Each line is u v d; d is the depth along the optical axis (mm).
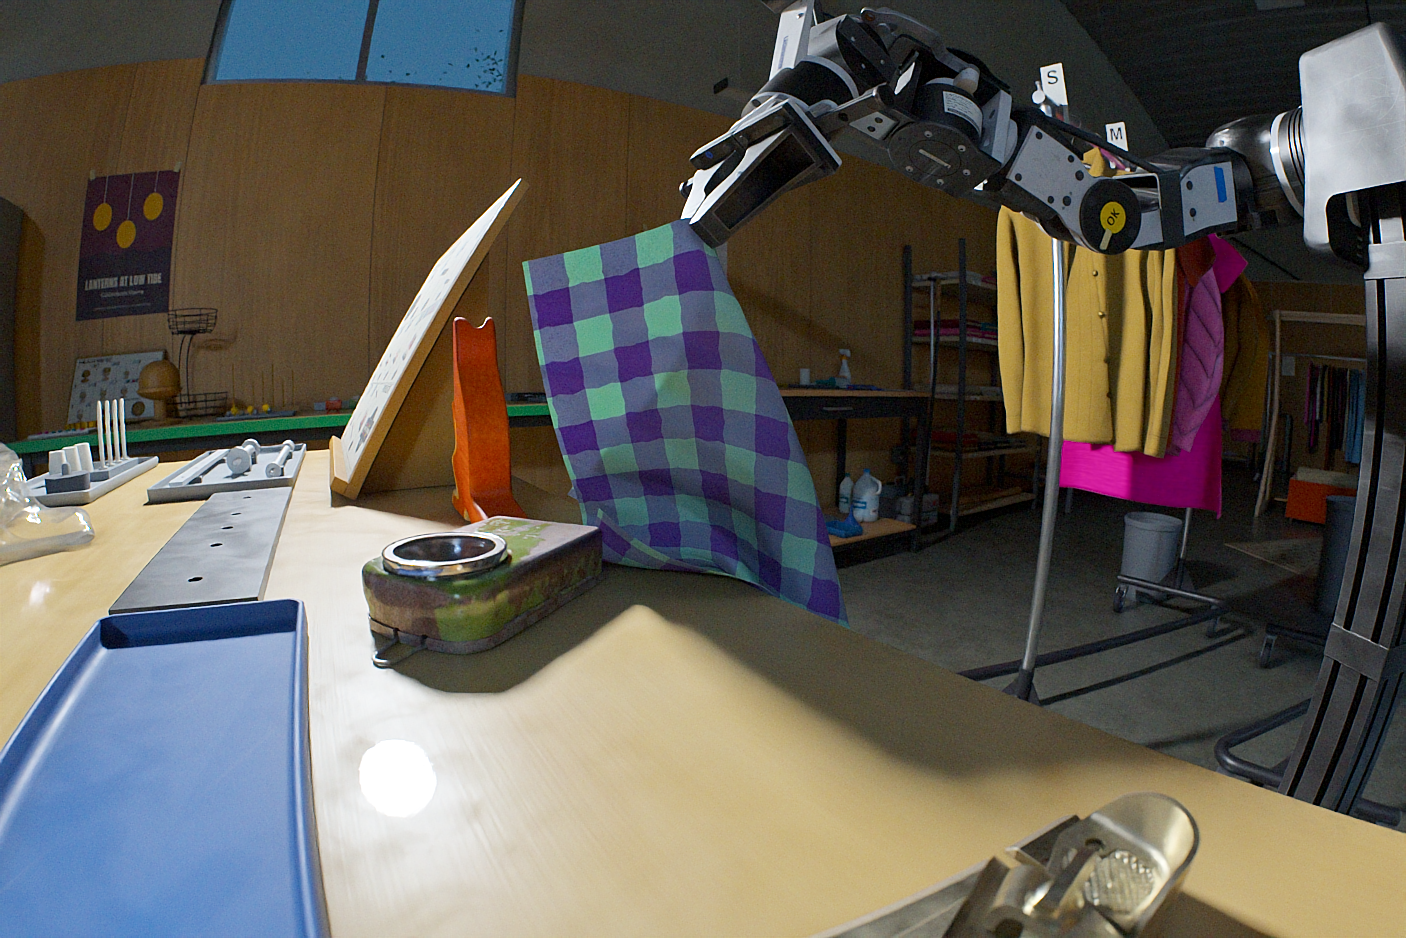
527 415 2217
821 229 3673
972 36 4411
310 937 72
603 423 343
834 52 344
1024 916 83
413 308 798
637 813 139
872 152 3859
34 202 1406
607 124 2839
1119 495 1746
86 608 209
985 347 4367
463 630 221
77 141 1470
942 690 198
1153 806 96
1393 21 2673
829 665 222
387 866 109
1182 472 1563
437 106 2377
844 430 3890
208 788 114
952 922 92
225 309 2033
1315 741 308
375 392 660
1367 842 77
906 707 188
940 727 175
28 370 1527
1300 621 2004
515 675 209
